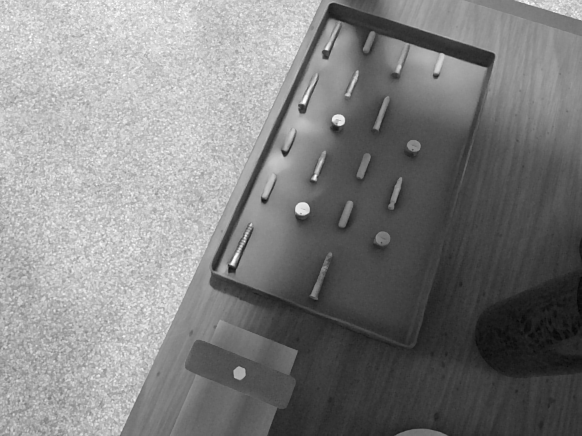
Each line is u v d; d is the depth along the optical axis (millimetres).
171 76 848
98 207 761
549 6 919
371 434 437
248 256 489
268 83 847
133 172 783
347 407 445
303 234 498
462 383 454
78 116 816
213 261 470
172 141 804
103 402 664
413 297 478
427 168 527
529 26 600
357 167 526
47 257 732
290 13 900
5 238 741
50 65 850
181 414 375
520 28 598
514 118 554
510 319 393
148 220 756
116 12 893
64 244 740
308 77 564
